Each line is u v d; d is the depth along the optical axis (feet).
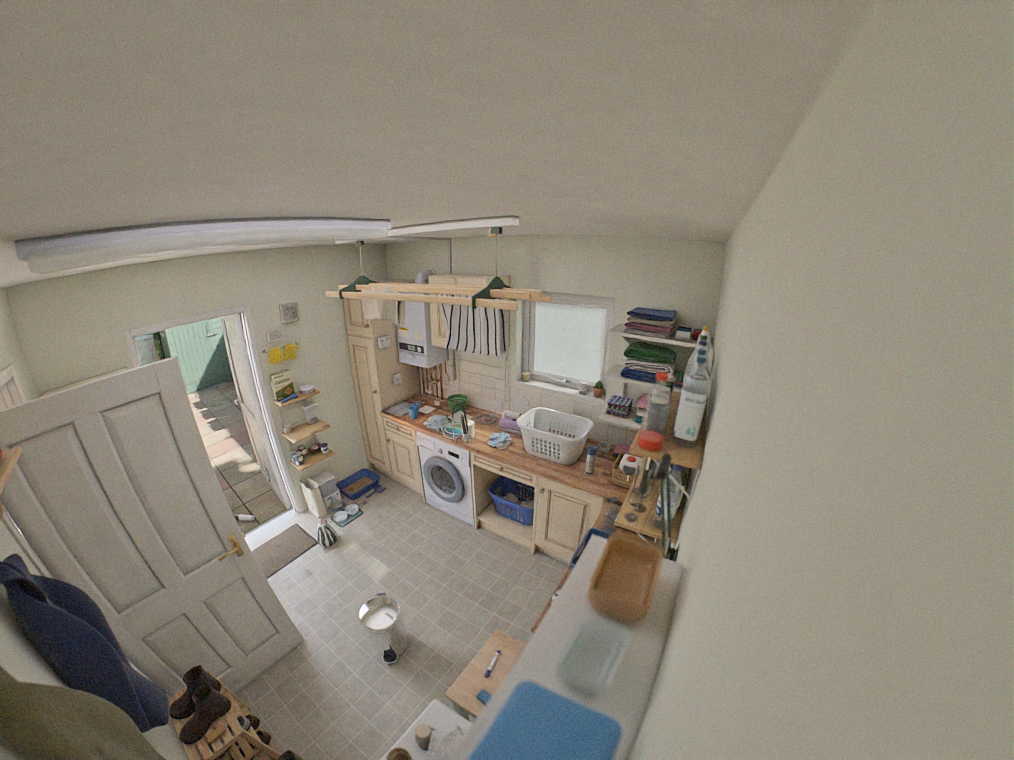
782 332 1.059
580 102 0.989
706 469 2.812
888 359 0.360
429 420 9.609
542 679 1.558
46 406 2.095
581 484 7.118
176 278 5.737
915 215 0.286
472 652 6.040
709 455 2.859
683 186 2.057
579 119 1.142
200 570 3.919
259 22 0.430
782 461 0.802
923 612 0.175
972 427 0.180
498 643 3.956
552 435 7.526
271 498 10.145
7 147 0.387
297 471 9.478
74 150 0.588
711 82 0.723
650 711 1.231
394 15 0.512
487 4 0.502
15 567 1.256
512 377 9.729
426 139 1.373
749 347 1.786
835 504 0.442
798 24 0.394
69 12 0.193
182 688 3.358
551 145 1.485
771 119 0.848
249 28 0.438
